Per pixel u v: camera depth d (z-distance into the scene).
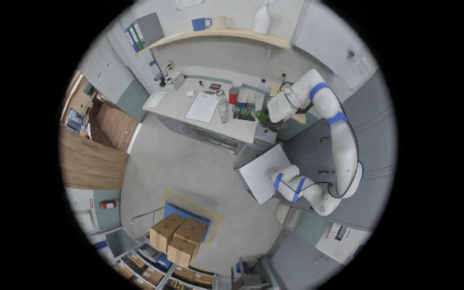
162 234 0.513
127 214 0.985
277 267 0.466
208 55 0.560
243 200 1.260
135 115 1.346
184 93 0.786
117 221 0.730
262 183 0.712
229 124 0.694
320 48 0.145
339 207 0.220
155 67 1.250
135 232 0.858
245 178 0.724
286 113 0.274
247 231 1.100
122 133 1.542
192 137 1.315
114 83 0.581
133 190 1.195
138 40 0.196
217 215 1.187
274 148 0.793
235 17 0.221
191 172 1.365
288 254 0.555
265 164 0.755
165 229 0.609
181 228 0.718
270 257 0.765
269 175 0.673
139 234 0.867
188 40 0.421
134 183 1.240
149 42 0.270
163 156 1.420
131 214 1.011
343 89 0.279
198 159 1.422
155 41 0.308
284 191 0.373
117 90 0.709
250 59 0.515
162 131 1.547
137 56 0.694
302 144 0.928
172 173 1.348
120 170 1.147
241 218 1.174
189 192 1.277
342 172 0.127
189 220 0.943
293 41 0.220
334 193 0.171
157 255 0.553
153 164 1.374
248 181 0.717
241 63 0.573
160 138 1.509
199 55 0.569
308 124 0.858
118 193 1.038
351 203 0.145
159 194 1.233
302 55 0.308
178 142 1.492
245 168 0.746
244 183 1.129
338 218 0.181
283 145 1.443
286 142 1.366
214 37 0.393
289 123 1.017
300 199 0.635
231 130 0.681
